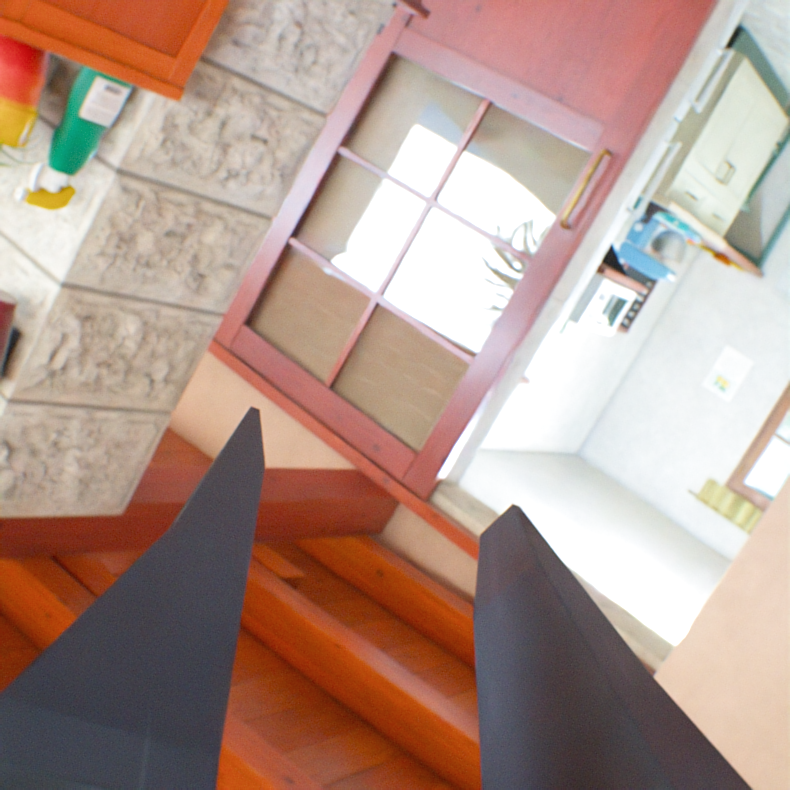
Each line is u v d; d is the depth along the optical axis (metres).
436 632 3.094
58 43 1.478
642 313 6.868
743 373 6.811
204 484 0.142
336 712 2.453
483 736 0.170
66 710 0.096
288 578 2.786
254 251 2.178
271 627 2.621
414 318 3.391
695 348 6.989
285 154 2.067
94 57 1.539
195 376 3.877
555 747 0.154
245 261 2.174
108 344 2.005
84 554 2.371
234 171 2.000
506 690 0.168
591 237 3.282
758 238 6.815
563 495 6.123
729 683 2.183
